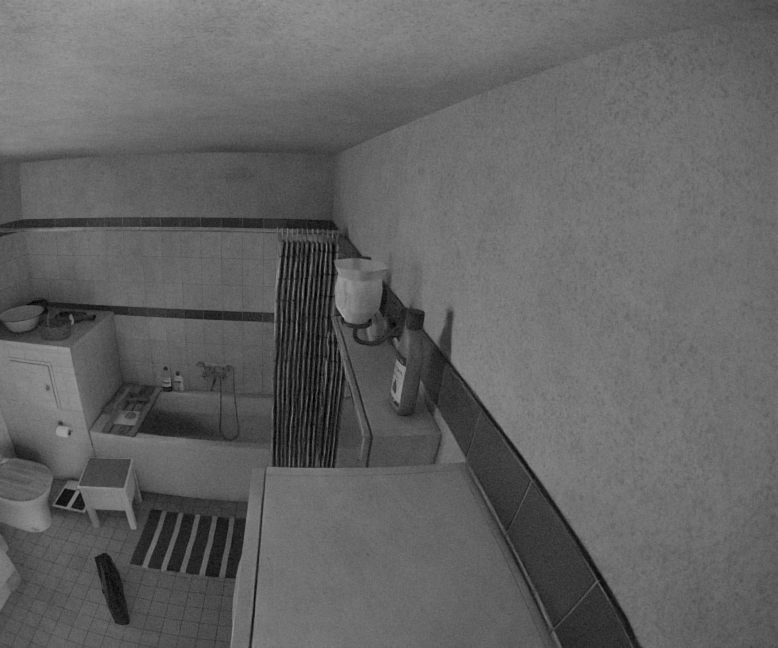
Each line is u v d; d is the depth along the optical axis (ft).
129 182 8.727
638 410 0.752
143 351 9.836
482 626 0.871
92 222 8.960
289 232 6.463
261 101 2.401
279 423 7.497
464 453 1.752
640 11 0.529
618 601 0.570
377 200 4.201
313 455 7.645
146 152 7.909
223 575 6.401
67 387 7.630
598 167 0.955
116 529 7.260
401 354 2.228
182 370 9.949
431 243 2.529
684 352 0.617
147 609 5.442
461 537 1.279
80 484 6.831
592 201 0.996
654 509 0.594
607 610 0.573
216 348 9.753
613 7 0.573
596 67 0.888
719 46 0.387
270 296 9.359
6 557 5.154
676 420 0.606
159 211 8.901
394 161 3.474
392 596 1.053
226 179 8.687
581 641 0.600
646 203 0.764
